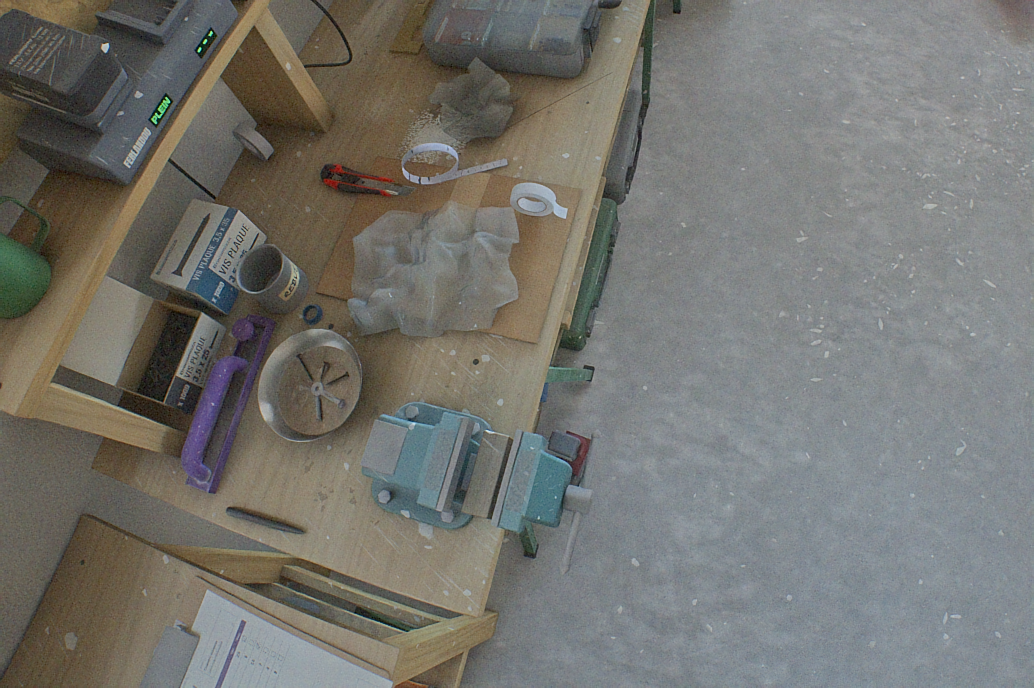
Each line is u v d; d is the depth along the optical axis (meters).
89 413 0.599
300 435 0.743
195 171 0.945
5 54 0.504
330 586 1.215
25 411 0.512
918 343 1.650
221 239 0.807
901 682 1.271
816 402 1.597
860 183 1.889
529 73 1.007
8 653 0.693
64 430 0.749
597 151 0.939
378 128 0.984
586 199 0.902
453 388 0.786
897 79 2.074
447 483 0.609
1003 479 1.465
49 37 0.523
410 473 0.655
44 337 0.537
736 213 1.862
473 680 1.331
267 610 0.717
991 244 1.771
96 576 0.735
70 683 0.674
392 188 0.910
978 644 1.291
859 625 1.341
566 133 0.957
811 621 1.355
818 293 1.734
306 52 1.080
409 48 1.055
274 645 0.694
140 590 0.727
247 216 0.923
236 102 1.010
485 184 0.917
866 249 1.787
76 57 0.526
